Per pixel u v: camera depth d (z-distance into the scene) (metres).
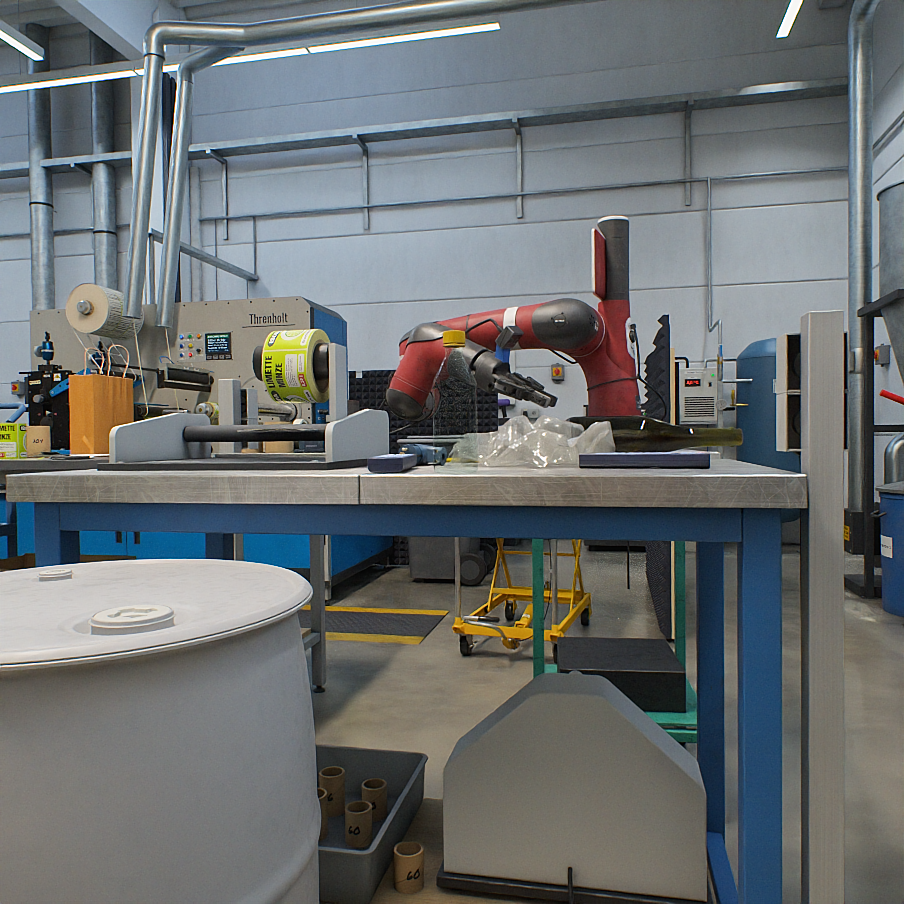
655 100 5.960
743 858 0.921
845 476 5.988
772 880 0.913
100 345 4.840
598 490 0.919
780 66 6.018
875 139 5.521
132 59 6.601
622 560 5.352
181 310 4.782
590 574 4.825
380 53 6.718
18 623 0.688
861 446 4.167
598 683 1.182
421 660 3.003
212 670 0.676
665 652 1.976
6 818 0.584
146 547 4.199
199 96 7.103
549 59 6.403
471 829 1.174
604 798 1.129
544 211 6.443
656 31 6.213
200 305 4.753
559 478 0.928
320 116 6.852
